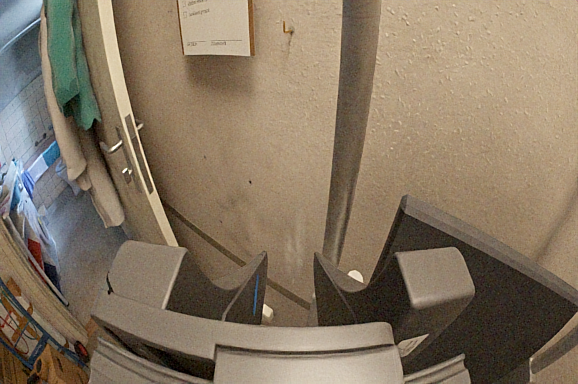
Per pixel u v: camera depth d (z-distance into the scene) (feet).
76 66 1.261
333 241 0.636
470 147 0.857
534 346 0.362
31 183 4.615
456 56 0.713
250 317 0.313
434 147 0.986
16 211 2.346
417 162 1.083
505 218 0.852
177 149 2.392
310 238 1.884
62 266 4.189
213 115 1.771
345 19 0.307
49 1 0.669
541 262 0.695
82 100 1.448
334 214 0.571
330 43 1.031
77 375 2.187
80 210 5.831
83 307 3.608
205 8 1.113
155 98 2.153
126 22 1.779
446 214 0.479
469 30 0.615
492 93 0.667
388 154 1.164
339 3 0.897
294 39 1.117
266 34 1.179
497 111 0.683
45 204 5.620
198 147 2.124
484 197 0.906
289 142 1.503
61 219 5.446
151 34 1.669
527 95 0.530
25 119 4.494
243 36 1.107
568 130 0.379
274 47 1.201
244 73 1.403
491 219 0.921
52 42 0.853
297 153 1.514
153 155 2.913
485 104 0.715
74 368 2.234
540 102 0.482
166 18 1.476
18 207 2.495
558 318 0.257
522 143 0.638
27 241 2.544
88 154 2.141
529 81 0.494
